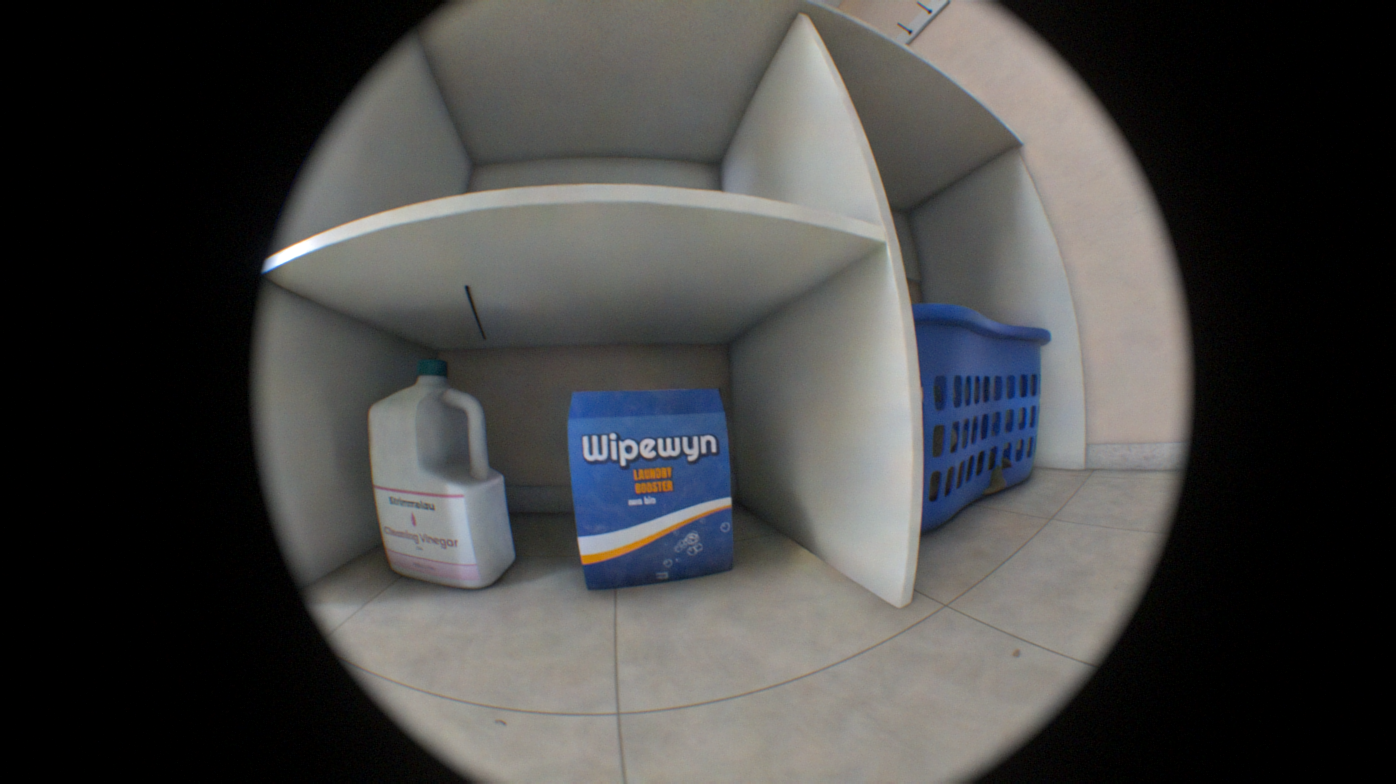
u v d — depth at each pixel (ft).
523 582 1.042
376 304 0.885
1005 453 2.058
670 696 0.549
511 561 1.163
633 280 1.165
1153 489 0.677
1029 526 1.060
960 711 0.333
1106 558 0.531
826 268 1.124
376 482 0.822
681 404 1.264
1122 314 1.155
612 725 0.431
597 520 1.103
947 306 1.156
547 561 1.272
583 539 1.077
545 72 1.291
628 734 0.410
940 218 2.787
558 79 1.384
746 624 0.868
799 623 0.845
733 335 2.215
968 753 0.212
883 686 0.500
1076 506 1.026
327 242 0.414
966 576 0.876
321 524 0.588
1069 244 1.523
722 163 2.516
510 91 1.347
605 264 1.004
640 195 0.692
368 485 0.998
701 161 2.519
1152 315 0.881
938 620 0.692
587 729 0.404
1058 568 0.659
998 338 1.543
